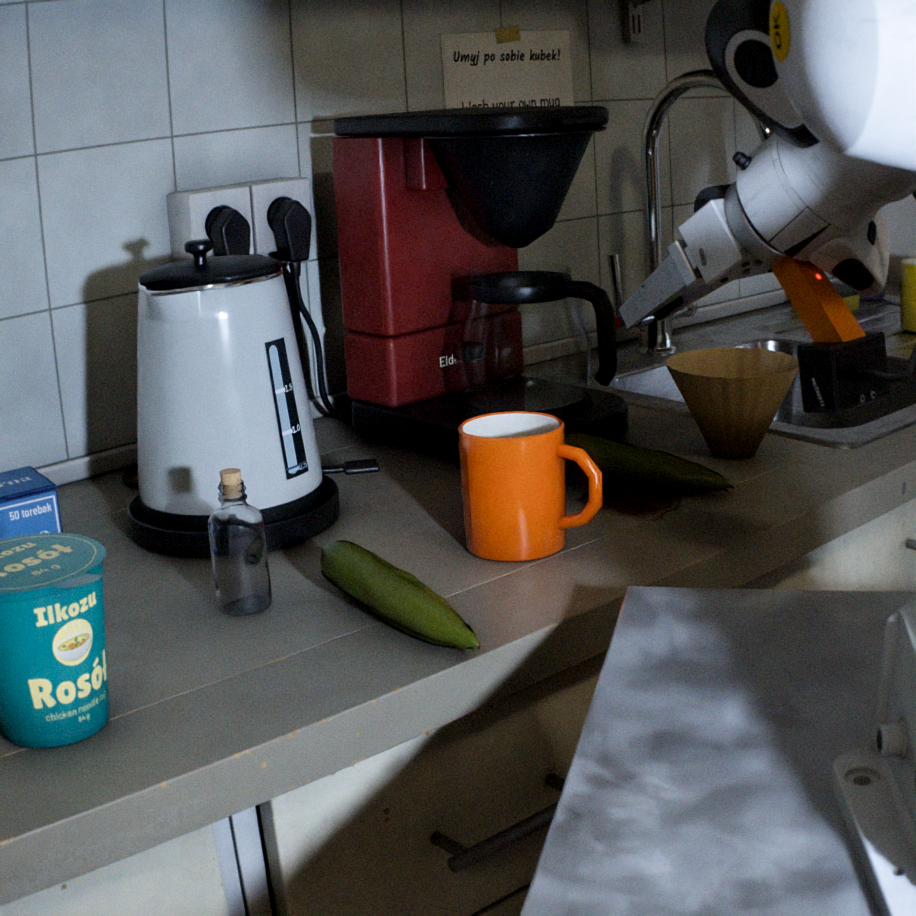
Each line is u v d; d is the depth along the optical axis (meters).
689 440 1.256
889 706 0.558
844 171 0.781
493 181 1.154
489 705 0.880
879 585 1.208
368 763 0.817
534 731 0.915
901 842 0.499
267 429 1.016
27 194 1.150
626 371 1.541
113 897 0.705
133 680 0.804
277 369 1.018
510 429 1.020
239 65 1.271
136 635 0.873
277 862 0.787
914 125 0.422
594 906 0.495
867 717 0.626
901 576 1.236
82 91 1.164
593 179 1.633
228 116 1.276
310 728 0.739
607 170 1.646
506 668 0.837
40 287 1.178
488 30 1.475
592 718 0.652
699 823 0.548
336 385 1.430
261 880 0.798
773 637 0.728
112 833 0.661
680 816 0.555
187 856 0.735
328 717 0.748
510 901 0.936
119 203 1.216
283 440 1.026
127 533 1.081
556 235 1.607
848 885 0.490
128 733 0.734
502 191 1.159
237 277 0.988
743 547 0.987
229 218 1.219
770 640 0.724
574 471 1.181
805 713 0.637
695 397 1.162
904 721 0.527
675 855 0.526
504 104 1.511
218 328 0.988
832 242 0.836
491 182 1.155
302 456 1.044
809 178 0.804
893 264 2.114
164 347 0.992
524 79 1.524
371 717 0.768
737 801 0.563
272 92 1.304
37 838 0.630
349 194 1.245
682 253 0.912
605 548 0.989
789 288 0.876
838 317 0.858
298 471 1.040
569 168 1.167
